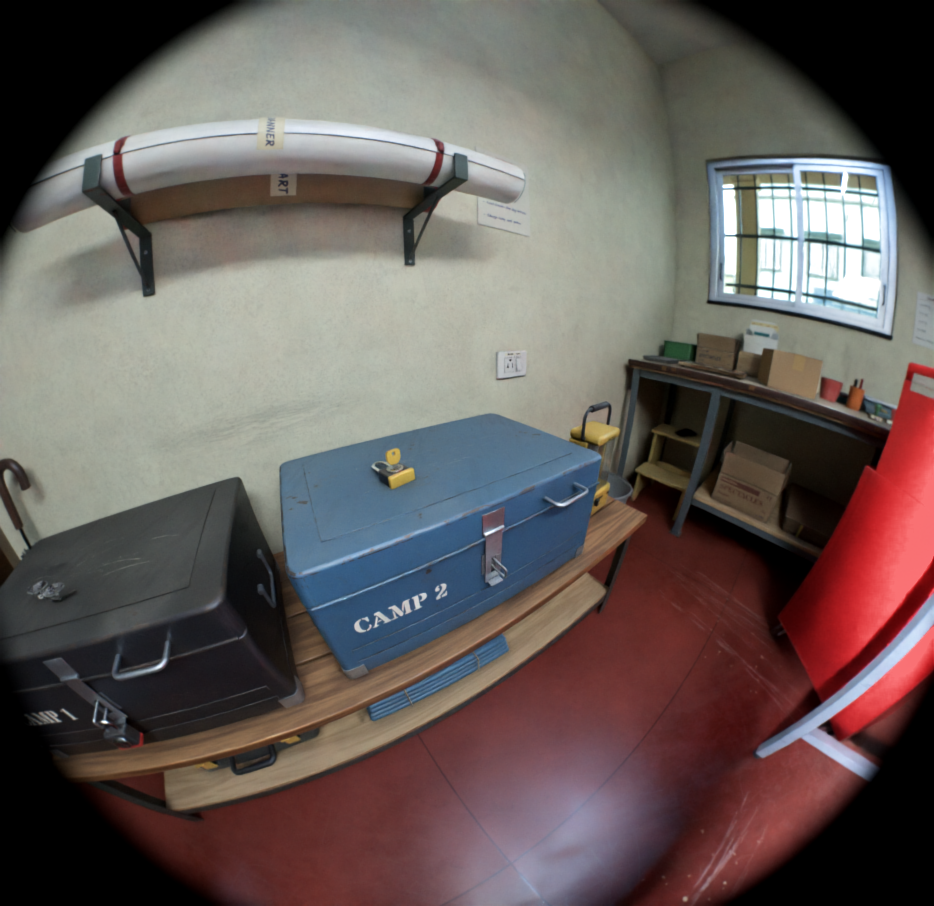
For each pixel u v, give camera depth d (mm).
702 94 684
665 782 404
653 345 1486
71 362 277
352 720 548
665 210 1184
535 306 914
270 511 661
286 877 204
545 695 706
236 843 237
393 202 503
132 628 178
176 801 228
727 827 233
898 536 277
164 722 208
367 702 371
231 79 215
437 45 370
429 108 475
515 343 922
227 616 248
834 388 686
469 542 422
